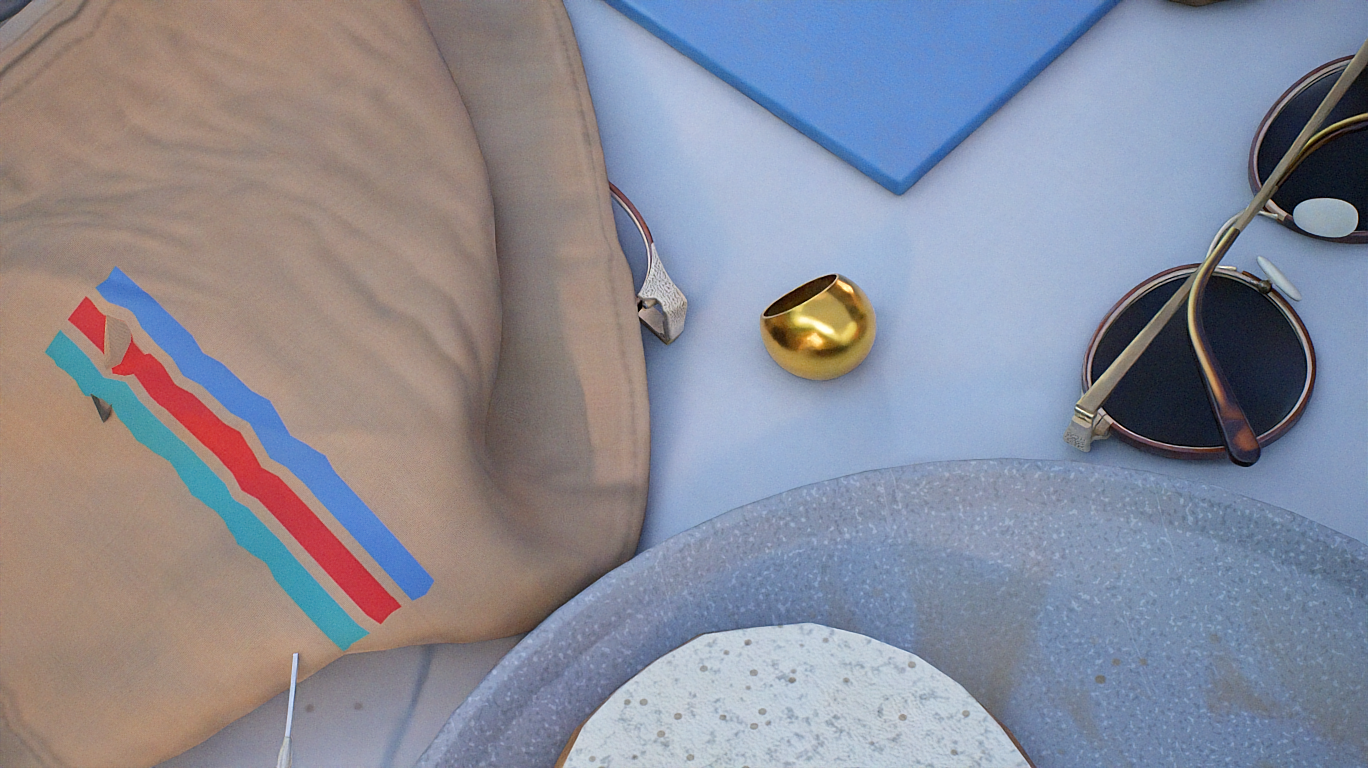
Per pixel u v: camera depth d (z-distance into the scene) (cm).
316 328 58.0
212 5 62.7
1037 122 65.9
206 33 62.6
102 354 58.0
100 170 61.0
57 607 57.7
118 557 57.3
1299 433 60.3
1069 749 55.6
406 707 57.7
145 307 57.9
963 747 52.8
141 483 57.6
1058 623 57.2
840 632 54.4
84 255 58.3
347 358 57.5
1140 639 56.9
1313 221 62.6
